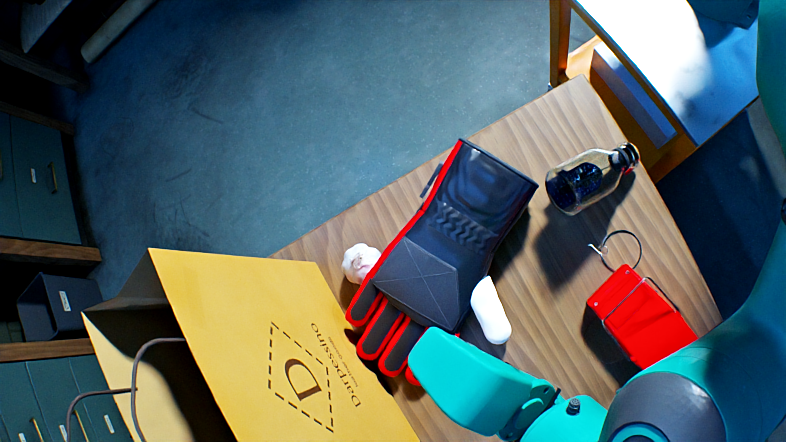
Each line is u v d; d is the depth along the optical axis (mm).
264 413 360
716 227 1175
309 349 492
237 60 1652
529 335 565
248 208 1561
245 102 1617
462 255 536
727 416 201
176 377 437
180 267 377
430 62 1453
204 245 1594
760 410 213
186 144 1669
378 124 1473
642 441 224
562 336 554
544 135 588
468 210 529
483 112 1392
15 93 2132
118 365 376
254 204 1556
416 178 625
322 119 1526
